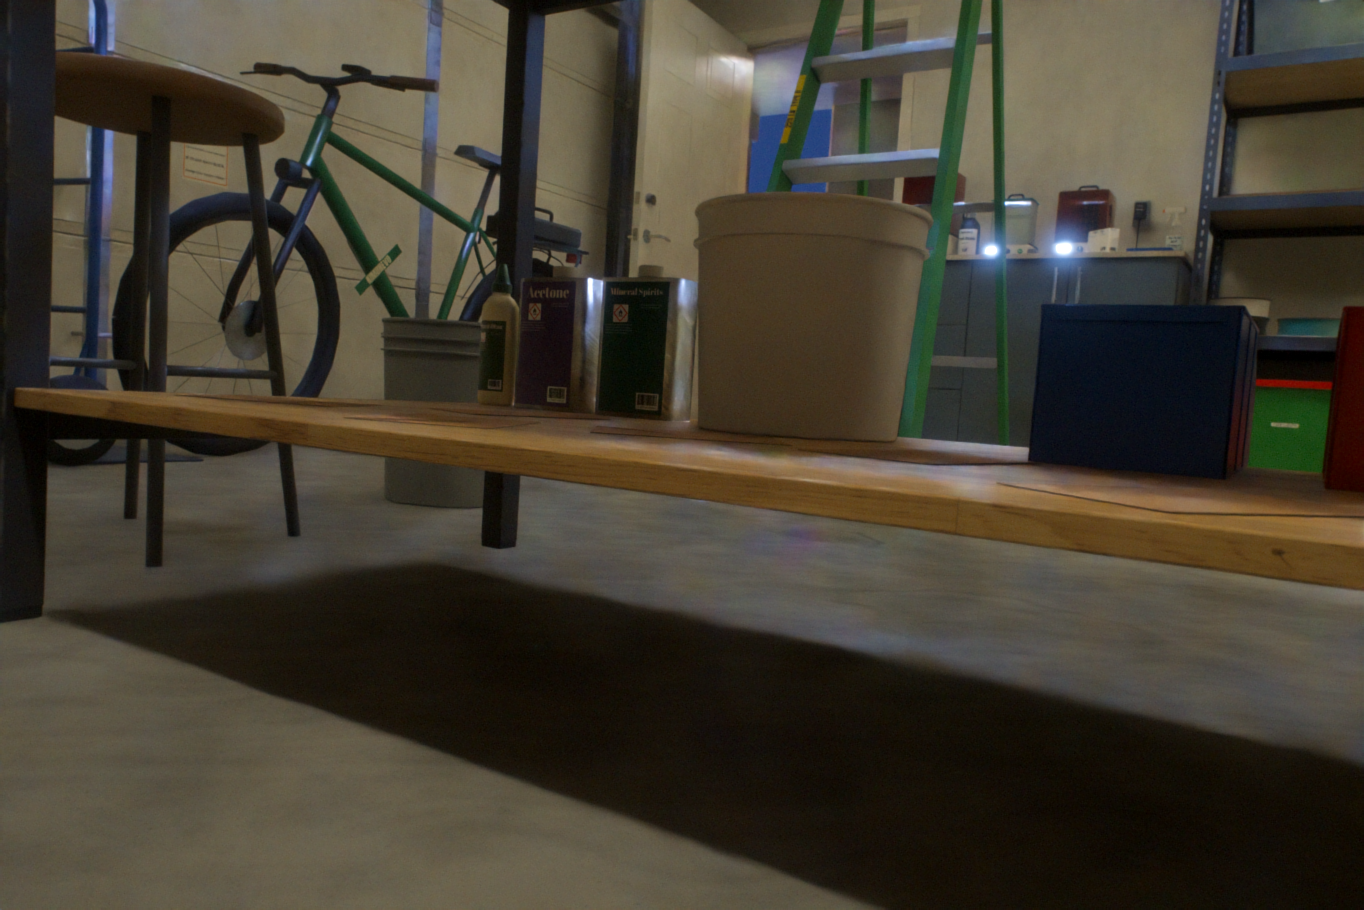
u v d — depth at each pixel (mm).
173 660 850
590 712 784
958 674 968
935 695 893
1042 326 796
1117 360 766
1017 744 778
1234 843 624
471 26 4014
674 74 4523
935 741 771
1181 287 3631
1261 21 3411
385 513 1787
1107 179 4197
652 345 1201
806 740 754
